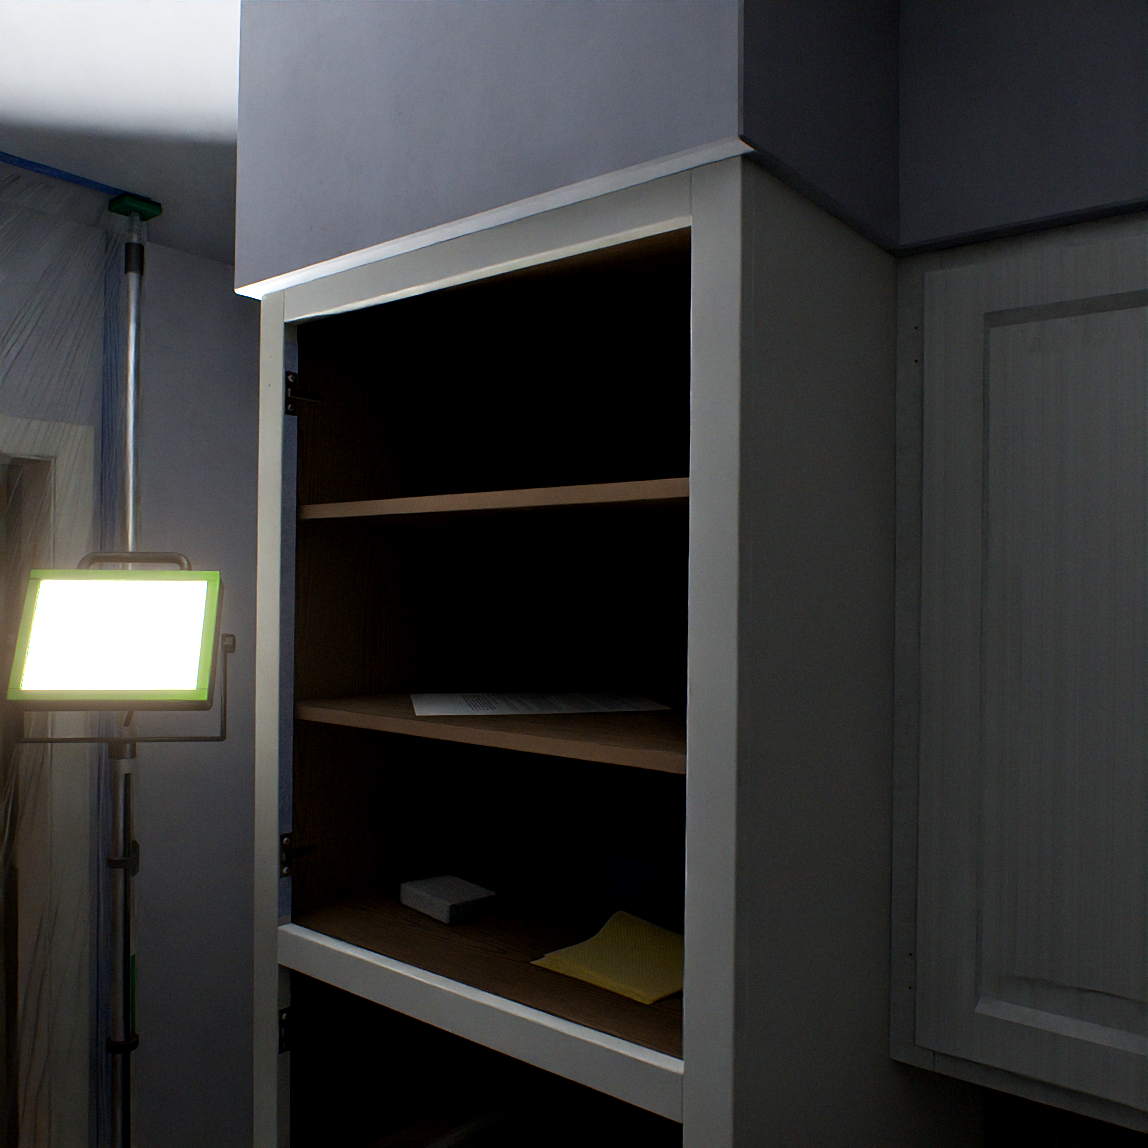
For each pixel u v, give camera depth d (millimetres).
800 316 833
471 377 1384
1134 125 837
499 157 879
